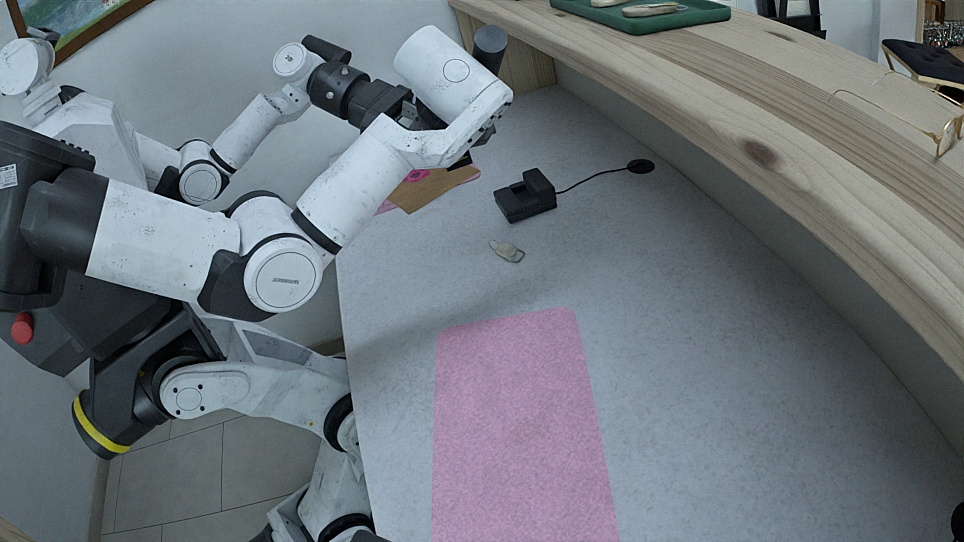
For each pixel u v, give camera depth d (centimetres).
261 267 41.4
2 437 101.0
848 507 41.4
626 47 58.1
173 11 99.7
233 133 76.6
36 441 119.2
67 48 89.6
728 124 38.9
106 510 140.8
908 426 45.1
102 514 139.0
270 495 141.6
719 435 54.0
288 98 83.1
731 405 56.5
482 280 84.1
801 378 56.1
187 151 75.2
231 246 41.9
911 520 36.4
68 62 93.3
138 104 110.3
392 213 106.3
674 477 51.6
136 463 158.2
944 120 33.9
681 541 45.6
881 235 25.4
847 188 29.5
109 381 53.1
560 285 79.4
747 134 37.2
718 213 84.2
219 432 165.1
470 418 64.0
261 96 76.7
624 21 61.2
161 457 159.3
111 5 89.7
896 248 24.3
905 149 31.5
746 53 51.5
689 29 61.1
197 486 147.2
